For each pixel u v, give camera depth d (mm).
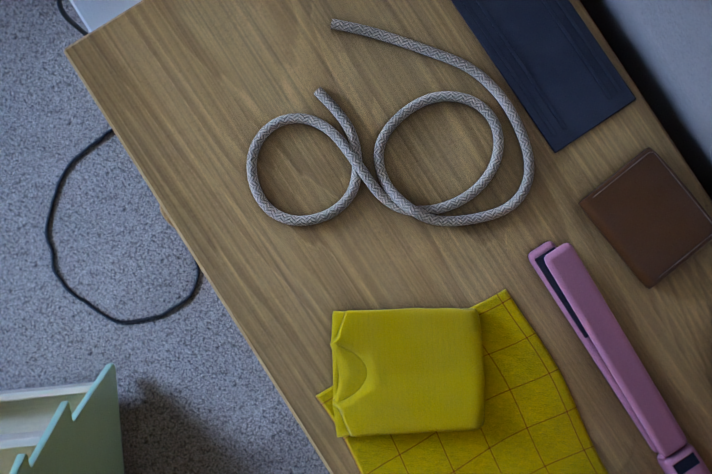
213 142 972
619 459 960
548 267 897
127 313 1856
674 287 971
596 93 976
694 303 970
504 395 961
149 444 1843
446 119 977
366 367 955
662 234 955
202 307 1859
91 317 1855
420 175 973
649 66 992
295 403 959
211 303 1859
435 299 967
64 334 1852
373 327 954
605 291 969
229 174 971
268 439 1847
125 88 974
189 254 1864
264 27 980
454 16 983
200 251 966
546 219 973
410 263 968
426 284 967
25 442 1402
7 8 1886
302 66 978
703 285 971
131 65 976
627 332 967
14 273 1858
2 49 1881
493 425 959
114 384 1799
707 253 973
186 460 1842
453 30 982
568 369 965
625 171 958
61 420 1465
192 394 1849
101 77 974
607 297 969
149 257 1863
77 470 1521
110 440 1733
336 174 972
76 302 1856
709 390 965
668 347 967
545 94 976
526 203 973
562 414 961
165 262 1863
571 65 978
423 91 978
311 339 963
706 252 973
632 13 955
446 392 951
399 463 956
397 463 956
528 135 977
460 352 954
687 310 970
